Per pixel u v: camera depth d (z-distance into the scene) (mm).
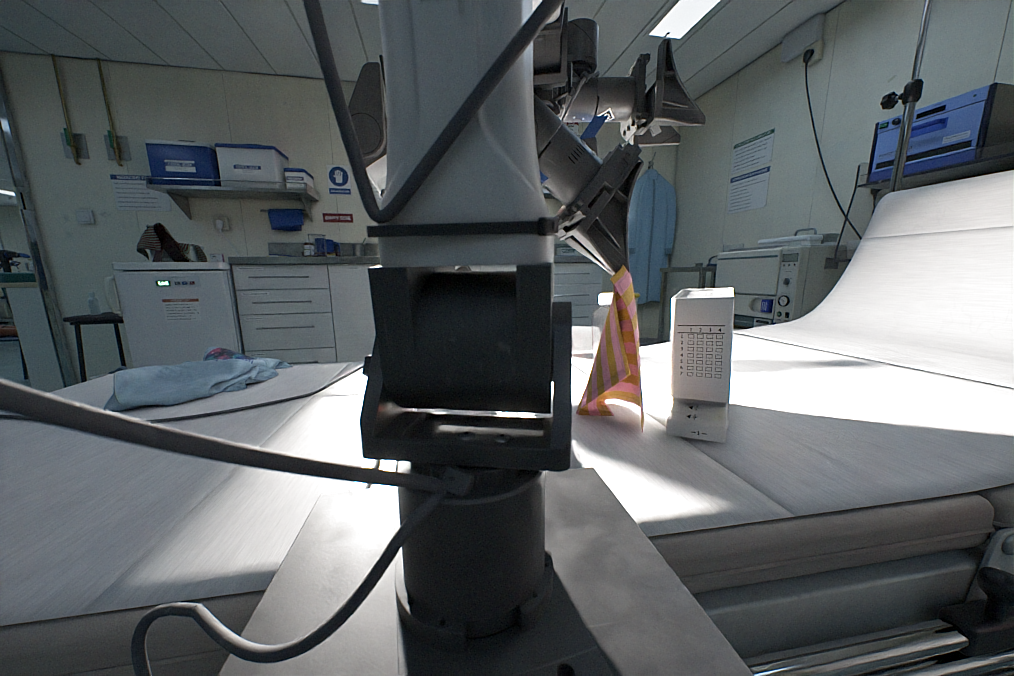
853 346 695
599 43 2078
